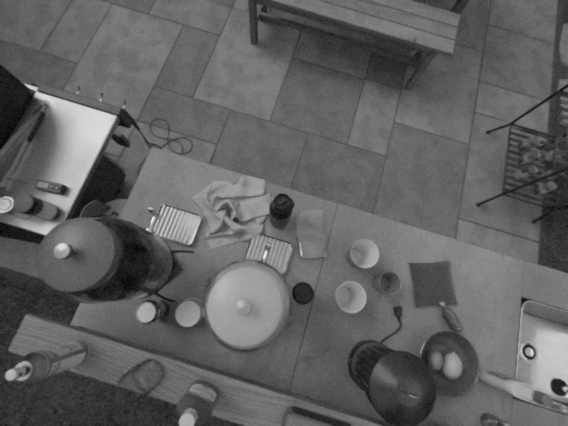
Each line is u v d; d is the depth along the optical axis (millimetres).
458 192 2144
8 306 1773
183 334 956
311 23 2428
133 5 2359
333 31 2422
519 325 1033
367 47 2215
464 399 962
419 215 2082
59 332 730
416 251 1071
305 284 914
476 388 972
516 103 2364
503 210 2132
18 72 2153
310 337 978
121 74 2202
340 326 992
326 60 2349
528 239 2092
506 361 999
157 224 1019
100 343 730
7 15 2263
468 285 1053
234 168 2080
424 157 2195
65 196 1054
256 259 1011
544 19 2597
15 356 1702
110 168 1738
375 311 1011
